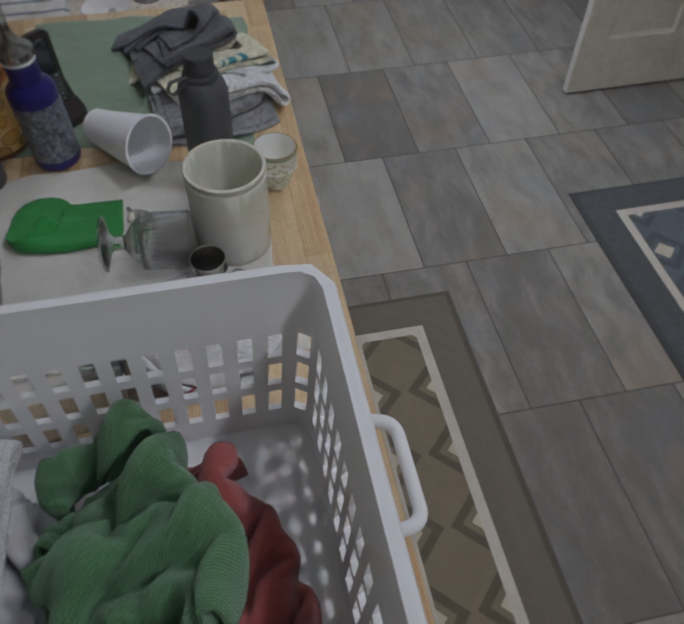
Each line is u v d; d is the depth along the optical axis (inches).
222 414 31.26
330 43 127.12
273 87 46.43
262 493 30.26
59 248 39.17
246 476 30.75
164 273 38.64
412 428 77.09
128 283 38.16
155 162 44.36
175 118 45.69
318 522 29.47
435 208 99.96
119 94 49.07
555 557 68.49
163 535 22.20
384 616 20.69
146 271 38.72
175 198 42.50
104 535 24.25
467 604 65.48
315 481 30.63
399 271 92.24
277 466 31.07
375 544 20.86
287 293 26.30
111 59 51.88
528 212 99.59
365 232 96.78
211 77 37.42
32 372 26.54
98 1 61.89
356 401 22.08
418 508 21.10
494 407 79.06
